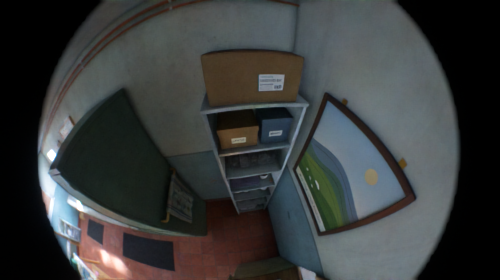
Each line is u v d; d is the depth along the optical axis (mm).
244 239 1580
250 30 410
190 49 429
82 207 639
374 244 174
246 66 342
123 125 471
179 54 432
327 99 377
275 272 695
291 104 465
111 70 309
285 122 594
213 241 1536
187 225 1090
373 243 179
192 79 556
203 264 1263
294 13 333
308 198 619
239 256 1394
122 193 408
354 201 299
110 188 330
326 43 285
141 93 511
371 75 180
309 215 617
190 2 222
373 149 229
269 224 1736
